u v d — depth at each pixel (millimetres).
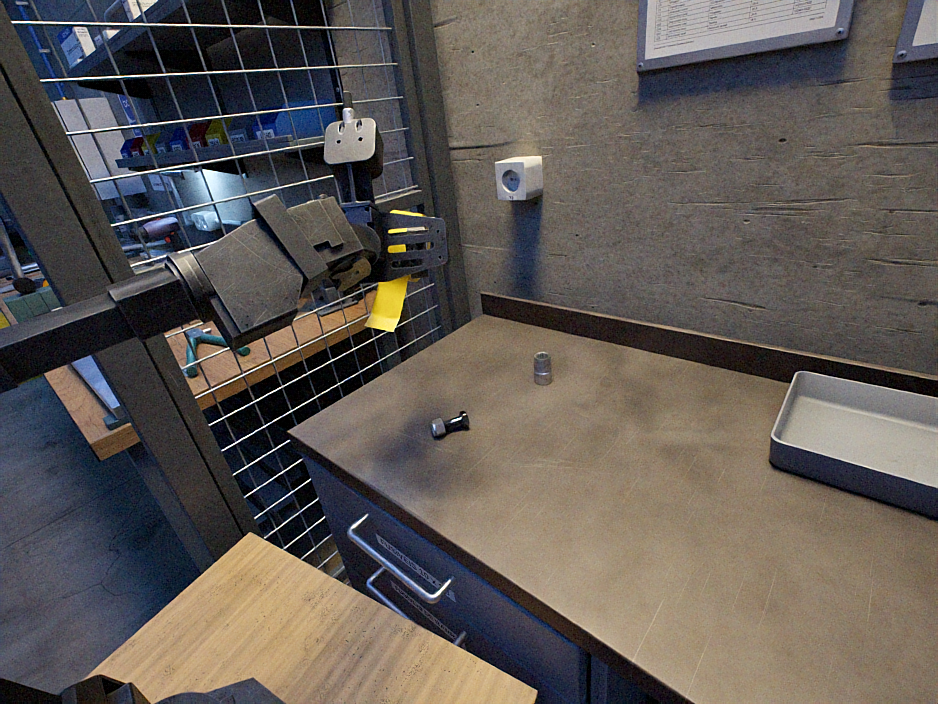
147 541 1787
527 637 468
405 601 686
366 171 404
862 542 430
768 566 421
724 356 699
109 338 253
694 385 680
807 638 364
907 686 329
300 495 1904
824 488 489
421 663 497
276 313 293
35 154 469
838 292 613
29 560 1779
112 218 3052
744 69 577
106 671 534
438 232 446
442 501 542
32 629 1510
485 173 907
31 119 470
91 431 825
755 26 544
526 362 803
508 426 651
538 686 503
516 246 935
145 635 567
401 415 709
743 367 688
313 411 2128
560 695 480
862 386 570
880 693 327
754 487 502
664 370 725
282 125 1010
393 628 535
